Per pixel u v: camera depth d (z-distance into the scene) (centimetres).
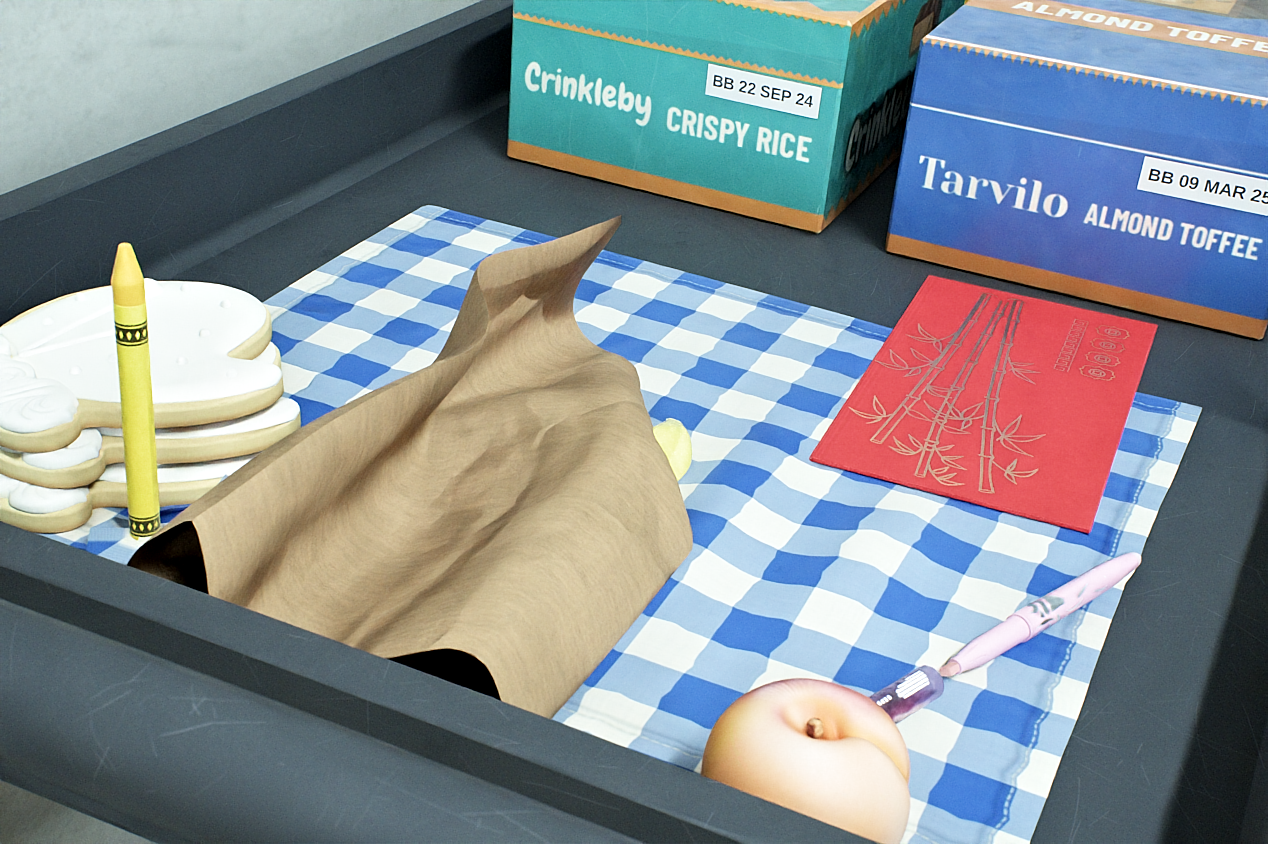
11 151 63.4
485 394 55.7
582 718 43.3
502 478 50.2
